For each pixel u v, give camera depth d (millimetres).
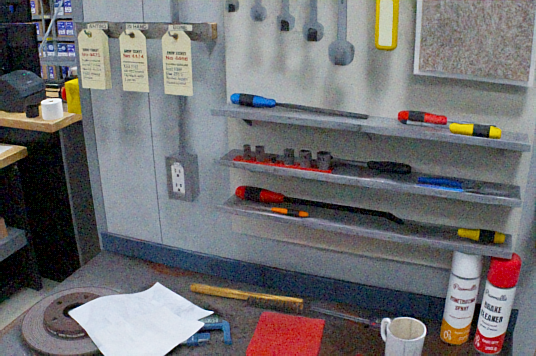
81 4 1409
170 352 1211
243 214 1286
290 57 1225
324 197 1314
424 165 1198
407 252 1284
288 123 1167
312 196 1325
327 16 1163
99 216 1641
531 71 1016
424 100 1150
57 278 3001
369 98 1192
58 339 1202
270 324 1283
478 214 1190
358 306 1369
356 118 1184
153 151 1487
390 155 1219
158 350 1193
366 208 1284
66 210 2779
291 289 1426
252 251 1481
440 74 1085
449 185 1142
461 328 1192
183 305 1376
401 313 1333
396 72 1151
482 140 1030
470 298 1164
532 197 1161
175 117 1424
